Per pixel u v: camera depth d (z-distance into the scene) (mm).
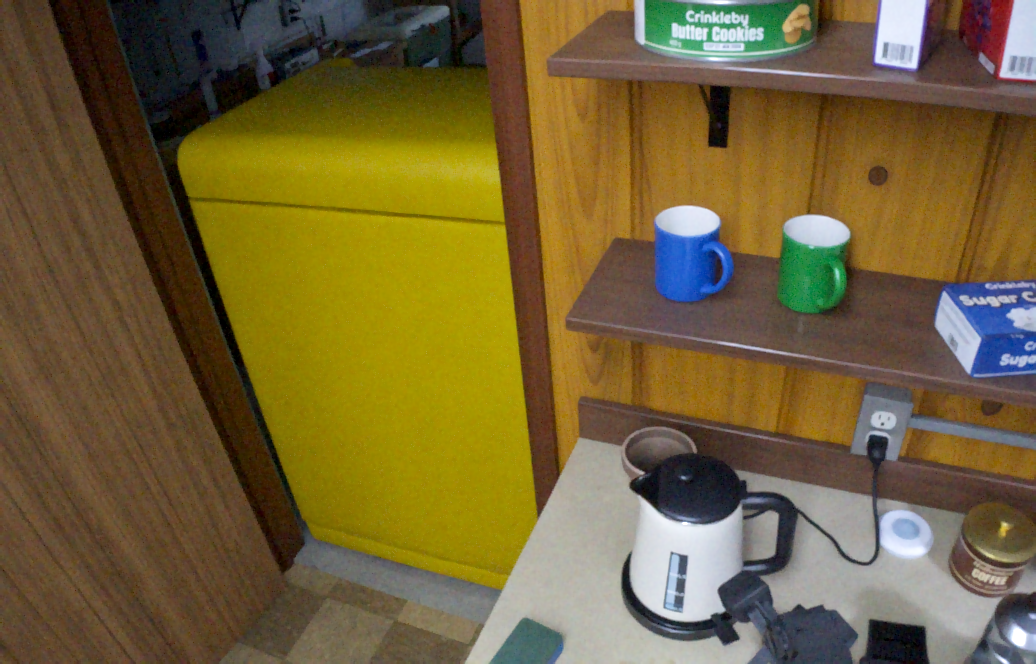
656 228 914
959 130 823
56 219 1355
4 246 1275
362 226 1551
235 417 1974
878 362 820
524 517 1916
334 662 2019
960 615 980
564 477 1275
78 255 1414
